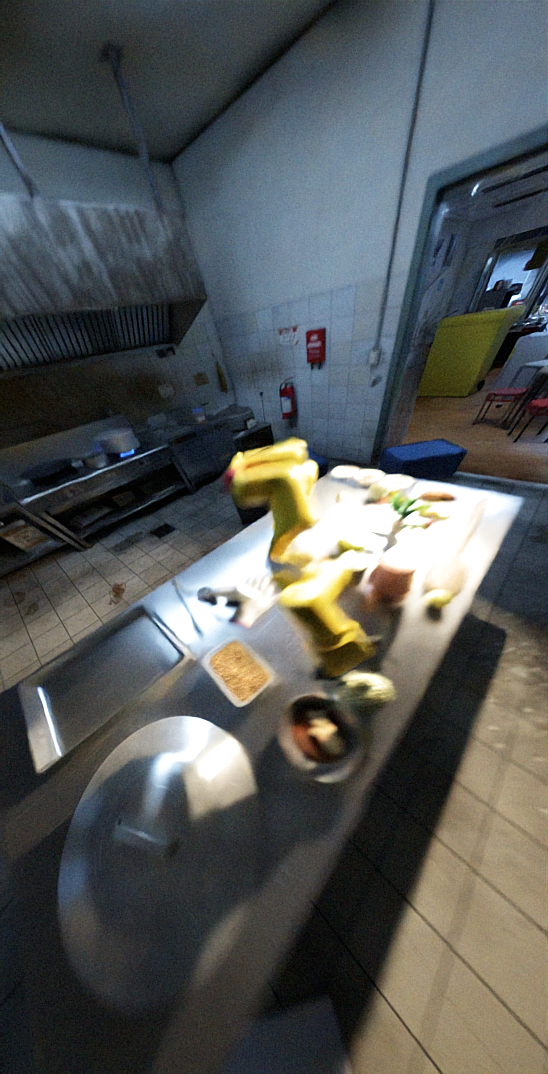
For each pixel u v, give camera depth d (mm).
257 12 1108
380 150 1340
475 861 771
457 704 1073
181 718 575
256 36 1198
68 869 421
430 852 796
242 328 2563
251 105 1484
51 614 1814
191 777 466
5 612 1898
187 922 355
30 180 1169
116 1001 333
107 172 1733
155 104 1433
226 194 1854
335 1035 610
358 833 846
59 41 1078
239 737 537
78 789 511
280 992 663
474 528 882
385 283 1687
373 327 1919
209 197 1927
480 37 1016
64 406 2200
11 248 1198
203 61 1261
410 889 751
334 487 1268
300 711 547
